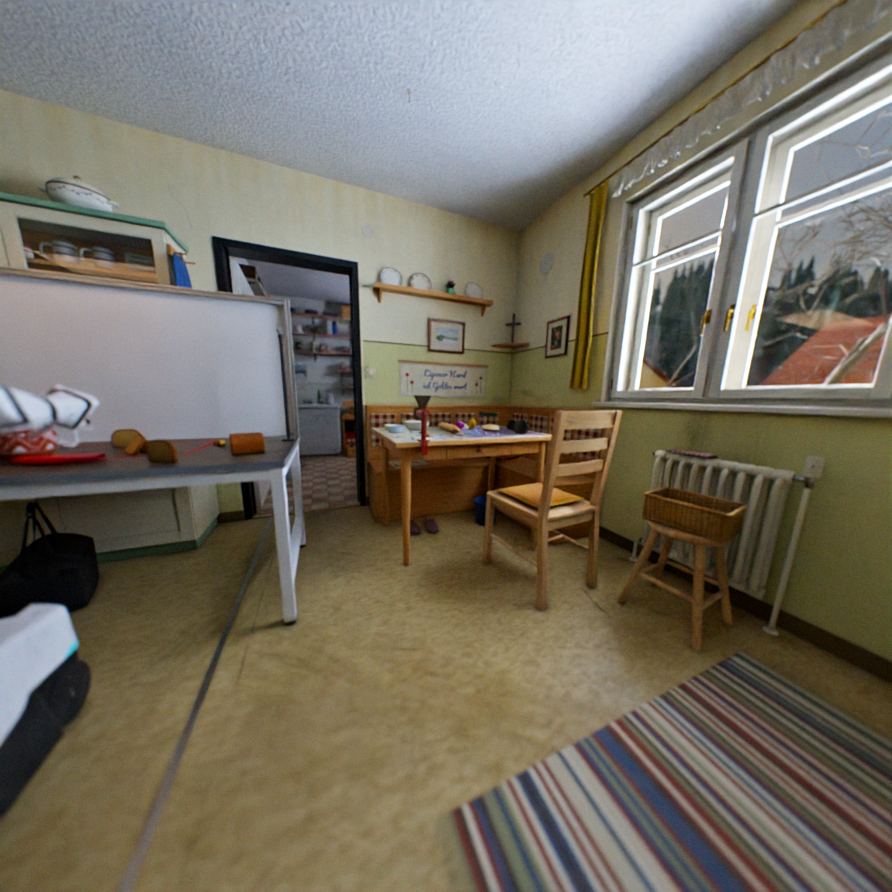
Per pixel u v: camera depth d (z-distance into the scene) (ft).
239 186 6.558
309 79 4.899
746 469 4.351
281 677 3.453
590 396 7.177
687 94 5.042
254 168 6.598
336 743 2.806
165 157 6.048
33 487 3.013
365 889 1.979
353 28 4.209
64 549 4.575
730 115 4.336
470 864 2.079
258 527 7.333
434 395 9.133
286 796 2.431
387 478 7.310
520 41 4.331
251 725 2.947
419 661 3.690
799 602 4.161
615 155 6.270
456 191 7.506
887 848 2.185
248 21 4.149
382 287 7.746
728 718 3.065
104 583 5.096
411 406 8.743
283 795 2.436
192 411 5.419
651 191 5.852
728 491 4.686
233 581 5.206
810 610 4.070
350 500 9.327
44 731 2.526
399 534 7.080
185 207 6.293
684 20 4.063
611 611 4.616
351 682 3.406
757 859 2.123
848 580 3.757
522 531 7.344
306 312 15.629
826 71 3.698
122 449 4.358
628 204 6.212
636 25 4.125
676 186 5.396
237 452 4.044
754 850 2.165
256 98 5.227
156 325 5.027
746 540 4.346
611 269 6.497
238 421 5.707
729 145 4.765
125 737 2.828
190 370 5.302
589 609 4.652
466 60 4.586
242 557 5.975
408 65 4.668
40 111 5.352
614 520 6.765
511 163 6.584
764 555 4.190
